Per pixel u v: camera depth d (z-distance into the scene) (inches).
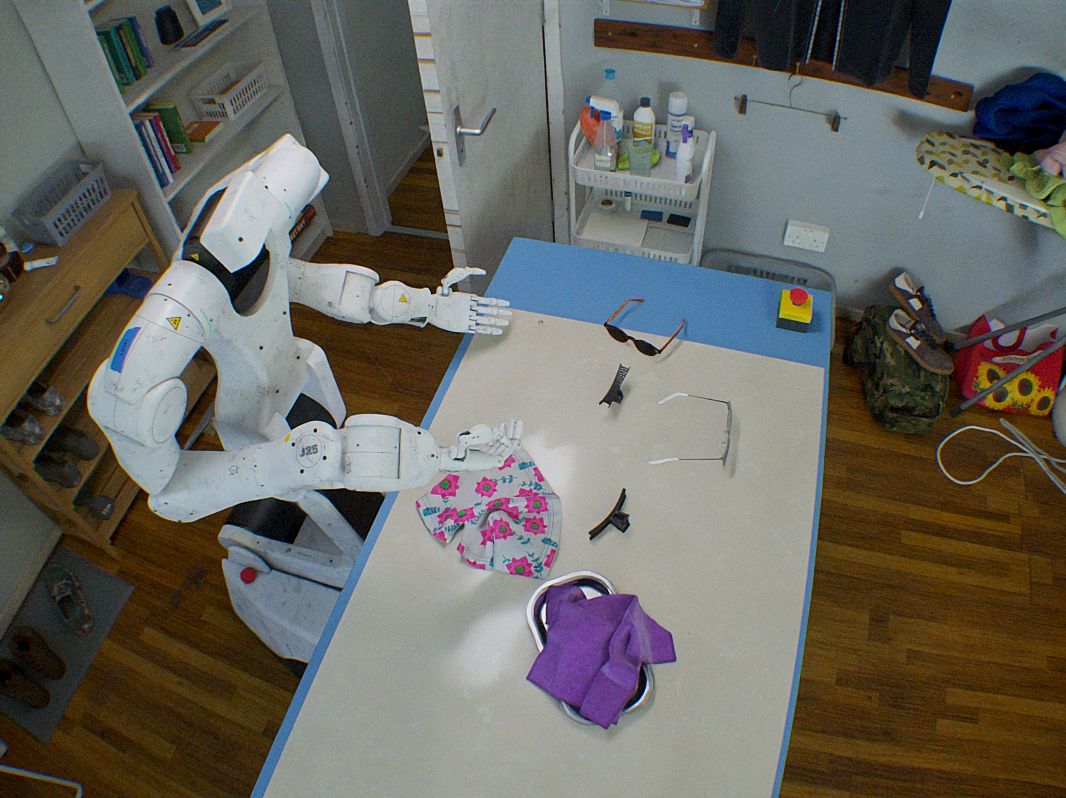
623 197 96.00
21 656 68.40
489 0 63.50
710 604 44.03
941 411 84.28
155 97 84.44
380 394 96.66
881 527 79.12
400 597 45.65
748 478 49.69
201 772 65.25
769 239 95.15
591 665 40.89
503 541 46.55
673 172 83.03
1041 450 82.59
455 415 54.82
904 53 68.15
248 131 105.54
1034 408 85.46
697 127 85.51
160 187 77.96
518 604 44.95
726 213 94.27
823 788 61.28
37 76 65.85
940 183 78.78
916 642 69.75
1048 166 57.72
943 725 63.40
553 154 95.42
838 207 87.28
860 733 64.35
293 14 88.39
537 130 88.31
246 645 74.75
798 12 64.79
